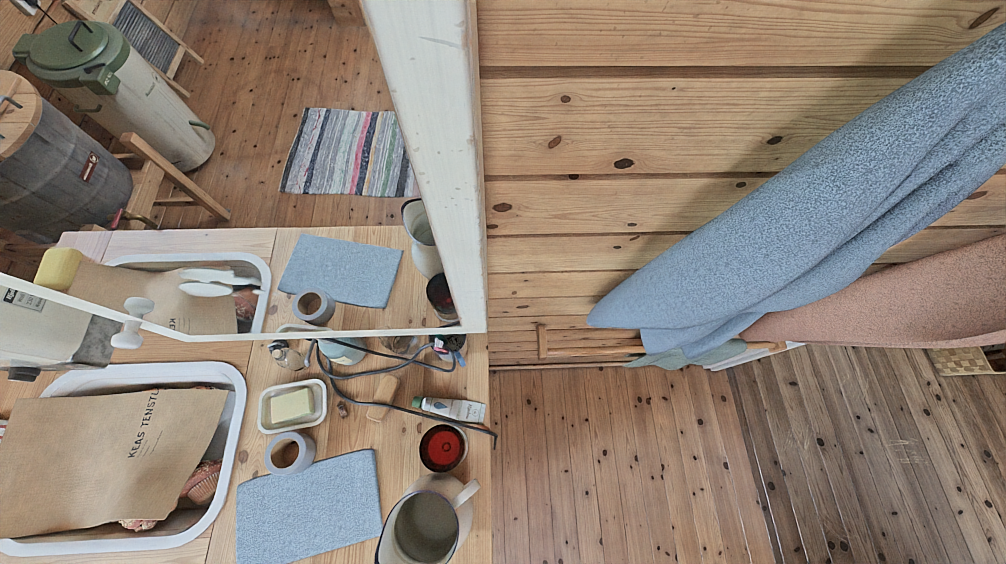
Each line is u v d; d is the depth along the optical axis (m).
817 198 0.338
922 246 0.674
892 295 0.677
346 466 0.728
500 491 1.476
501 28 0.284
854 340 0.783
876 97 0.359
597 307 0.772
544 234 0.587
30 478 0.711
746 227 0.403
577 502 1.470
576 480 1.499
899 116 0.280
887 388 1.675
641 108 0.360
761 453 1.558
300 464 0.689
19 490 0.700
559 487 1.488
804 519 1.472
